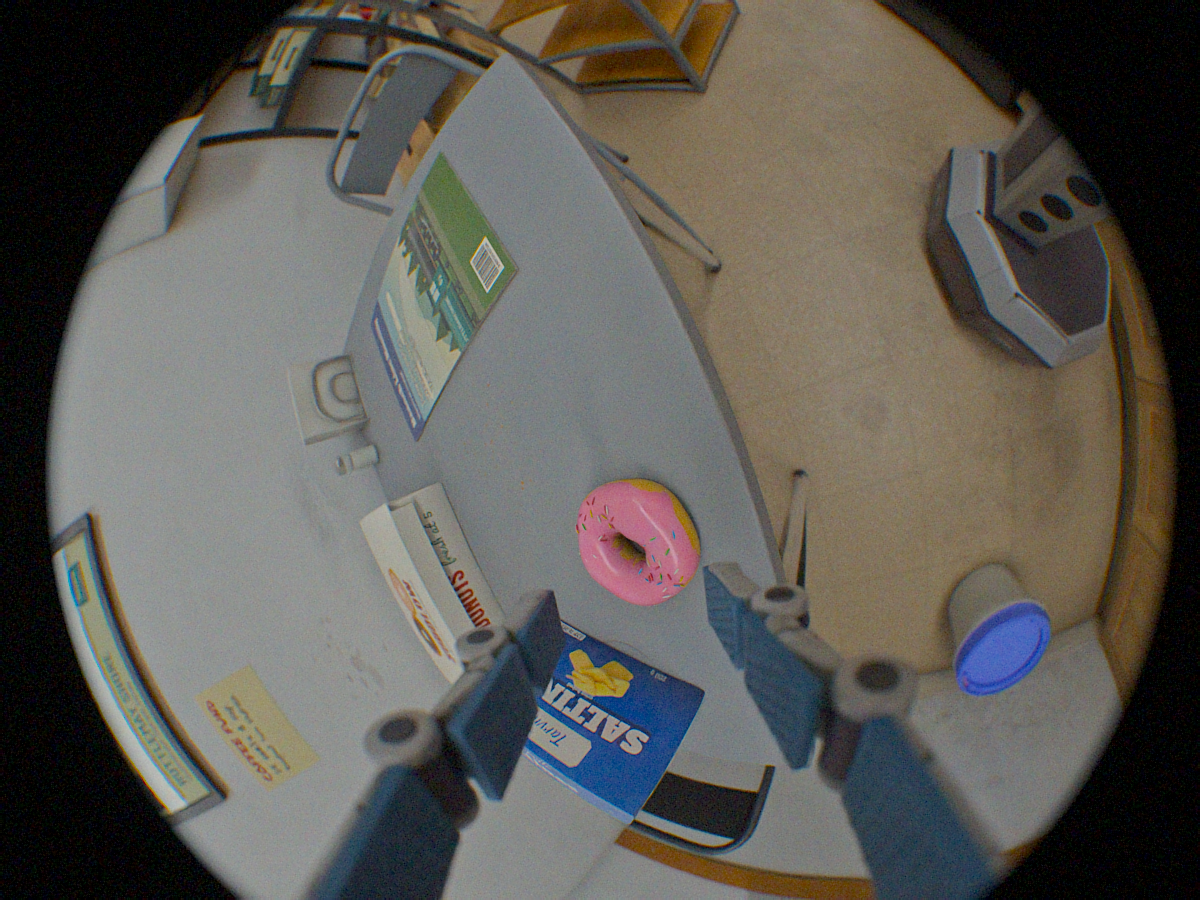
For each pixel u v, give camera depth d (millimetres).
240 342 342
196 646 189
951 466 551
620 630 270
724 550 188
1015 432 407
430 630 395
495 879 363
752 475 179
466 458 316
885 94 248
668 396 177
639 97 602
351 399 457
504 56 126
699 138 599
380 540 386
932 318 482
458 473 337
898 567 699
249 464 354
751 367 793
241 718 205
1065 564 305
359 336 422
